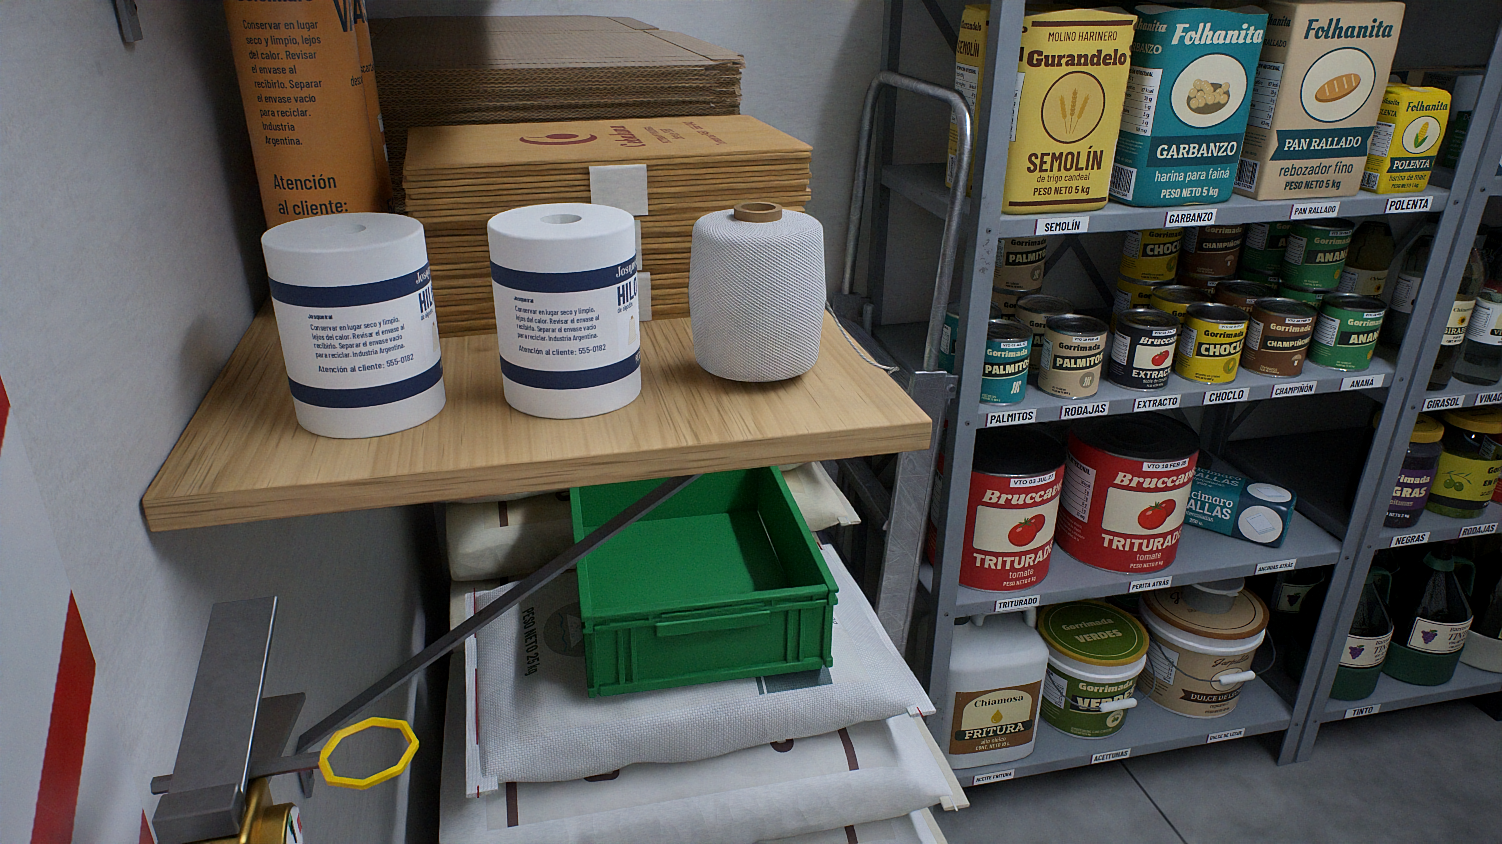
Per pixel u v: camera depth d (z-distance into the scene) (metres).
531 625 1.316
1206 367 1.737
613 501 1.502
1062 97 1.462
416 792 1.392
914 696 1.261
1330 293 1.841
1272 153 1.586
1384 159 1.645
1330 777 2.167
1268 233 1.928
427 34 1.225
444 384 0.640
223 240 0.704
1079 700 2.040
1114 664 1.981
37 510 0.400
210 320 0.657
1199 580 1.912
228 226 0.721
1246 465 2.269
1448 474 2.018
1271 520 1.951
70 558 0.430
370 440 0.566
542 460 0.547
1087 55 1.444
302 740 0.765
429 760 1.565
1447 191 1.688
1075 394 1.683
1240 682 2.118
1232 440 2.391
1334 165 1.617
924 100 1.875
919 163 1.923
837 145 1.872
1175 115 1.514
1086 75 1.455
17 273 0.408
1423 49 2.075
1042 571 1.852
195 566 0.584
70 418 0.442
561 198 0.699
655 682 1.174
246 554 0.688
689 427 0.584
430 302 0.578
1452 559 2.186
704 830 1.232
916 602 2.077
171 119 0.618
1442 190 1.695
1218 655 2.058
